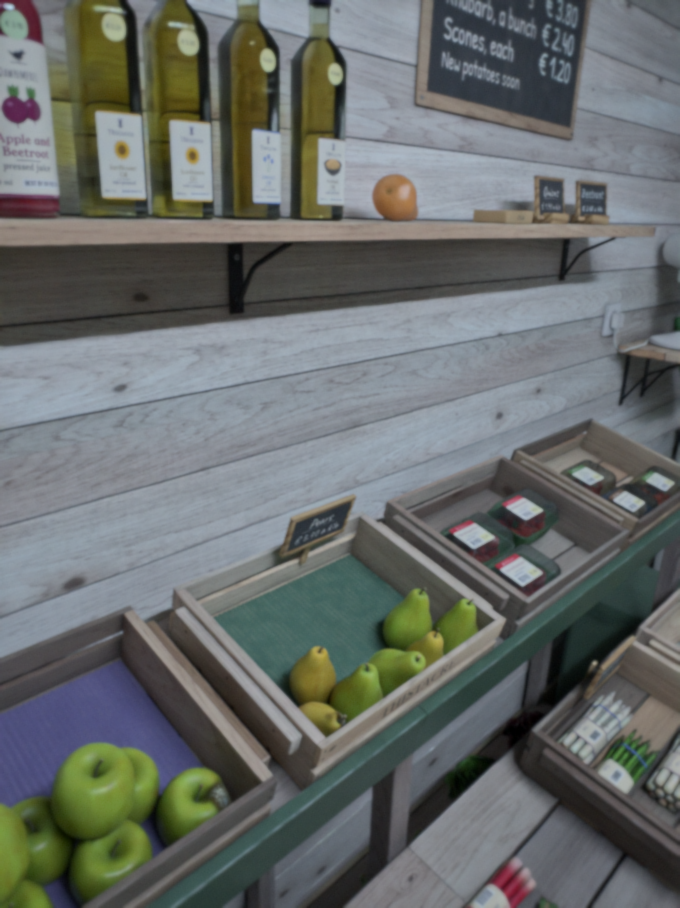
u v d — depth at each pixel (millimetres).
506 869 930
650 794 1095
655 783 1084
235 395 1019
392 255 1184
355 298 1147
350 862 1621
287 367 1078
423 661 865
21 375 788
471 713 1898
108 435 887
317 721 787
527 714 1923
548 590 1078
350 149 1054
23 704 802
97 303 831
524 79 1309
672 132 1858
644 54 1636
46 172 630
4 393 780
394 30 1055
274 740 809
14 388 786
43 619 888
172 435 958
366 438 1262
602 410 2000
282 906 1470
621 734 1209
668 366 2110
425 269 1258
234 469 1055
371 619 1048
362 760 803
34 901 573
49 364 808
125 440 907
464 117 1225
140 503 949
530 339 1596
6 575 837
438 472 1464
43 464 835
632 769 1111
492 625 972
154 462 948
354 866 1622
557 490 1361
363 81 1037
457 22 1138
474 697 1004
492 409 1555
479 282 1400
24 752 751
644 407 2239
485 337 1459
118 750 641
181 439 970
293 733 761
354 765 795
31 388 800
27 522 839
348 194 1075
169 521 992
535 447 1541
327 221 897
